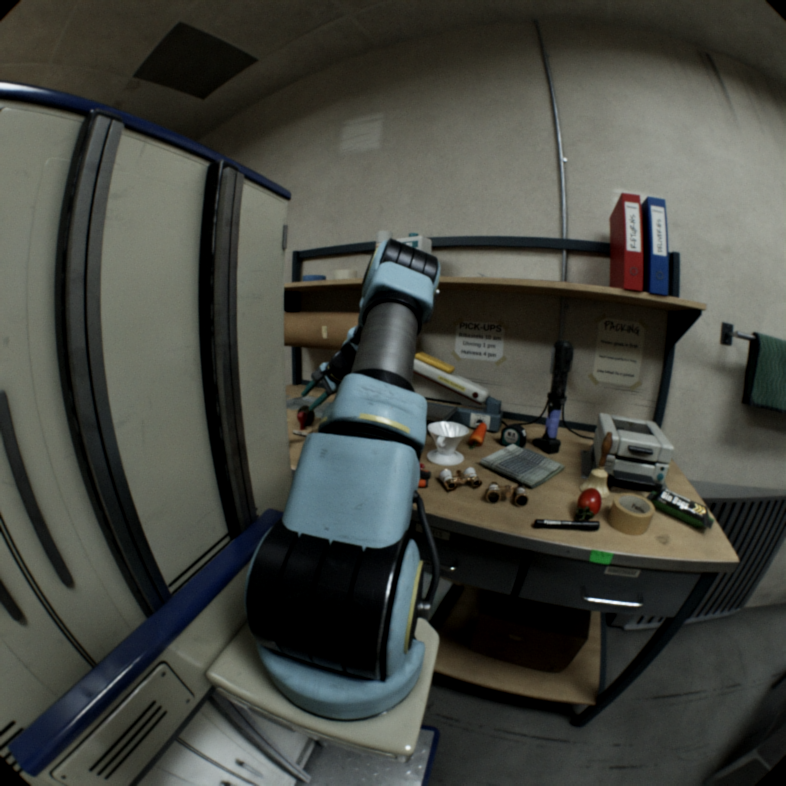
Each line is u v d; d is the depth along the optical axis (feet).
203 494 0.910
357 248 4.555
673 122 2.134
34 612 0.268
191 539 0.841
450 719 2.360
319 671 0.556
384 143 4.086
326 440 0.778
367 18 2.834
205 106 4.690
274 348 1.279
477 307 4.044
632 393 3.310
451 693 2.731
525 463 2.679
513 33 2.672
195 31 2.305
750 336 2.124
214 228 0.775
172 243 0.697
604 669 2.233
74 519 0.453
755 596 2.276
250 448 1.162
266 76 4.153
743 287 2.273
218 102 4.679
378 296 1.216
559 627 2.320
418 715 0.574
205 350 0.865
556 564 1.784
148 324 0.672
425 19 2.831
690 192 2.364
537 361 3.823
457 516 2.026
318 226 4.907
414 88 3.638
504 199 3.564
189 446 0.852
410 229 4.228
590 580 1.682
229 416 0.915
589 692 1.964
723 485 2.671
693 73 1.557
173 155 0.604
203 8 1.829
